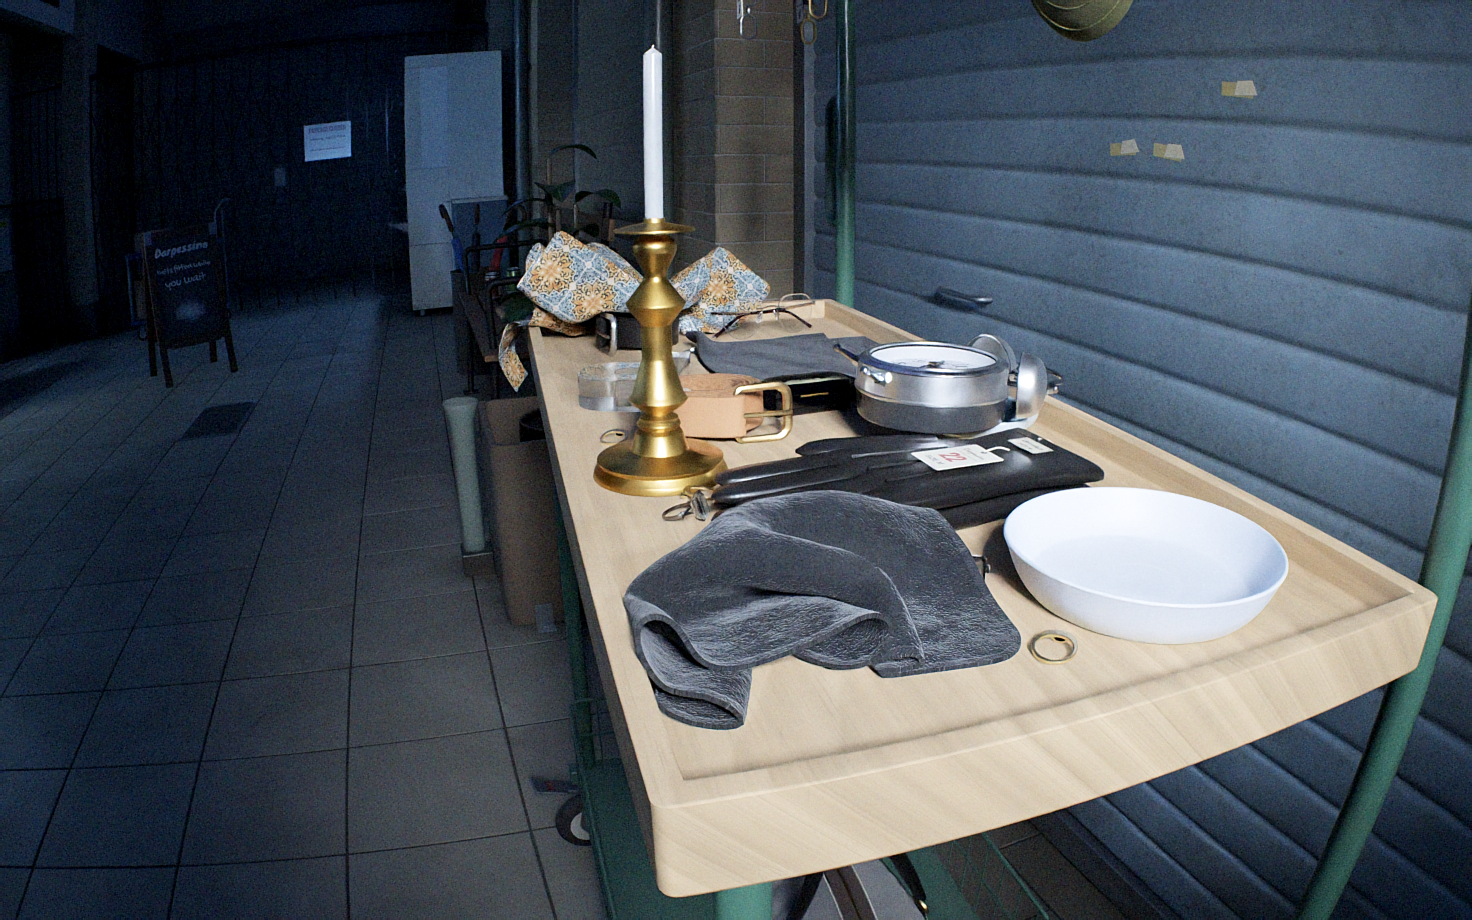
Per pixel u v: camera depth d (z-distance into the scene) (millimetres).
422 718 1630
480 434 2169
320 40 6324
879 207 1646
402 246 9284
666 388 575
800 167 1889
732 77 1818
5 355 5635
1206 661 363
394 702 1676
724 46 1792
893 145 1557
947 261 1461
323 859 1226
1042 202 1198
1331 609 397
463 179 5924
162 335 4274
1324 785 804
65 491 2756
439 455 3158
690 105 1979
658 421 583
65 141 5585
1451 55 569
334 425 3540
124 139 5933
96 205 6092
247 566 2237
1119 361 1106
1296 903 829
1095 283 1121
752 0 1780
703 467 578
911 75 1470
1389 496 724
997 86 1246
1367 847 736
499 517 1921
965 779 286
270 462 3086
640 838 1124
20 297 5944
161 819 1244
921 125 1466
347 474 2962
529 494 1911
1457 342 629
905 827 286
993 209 1311
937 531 457
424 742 1556
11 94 5382
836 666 367
